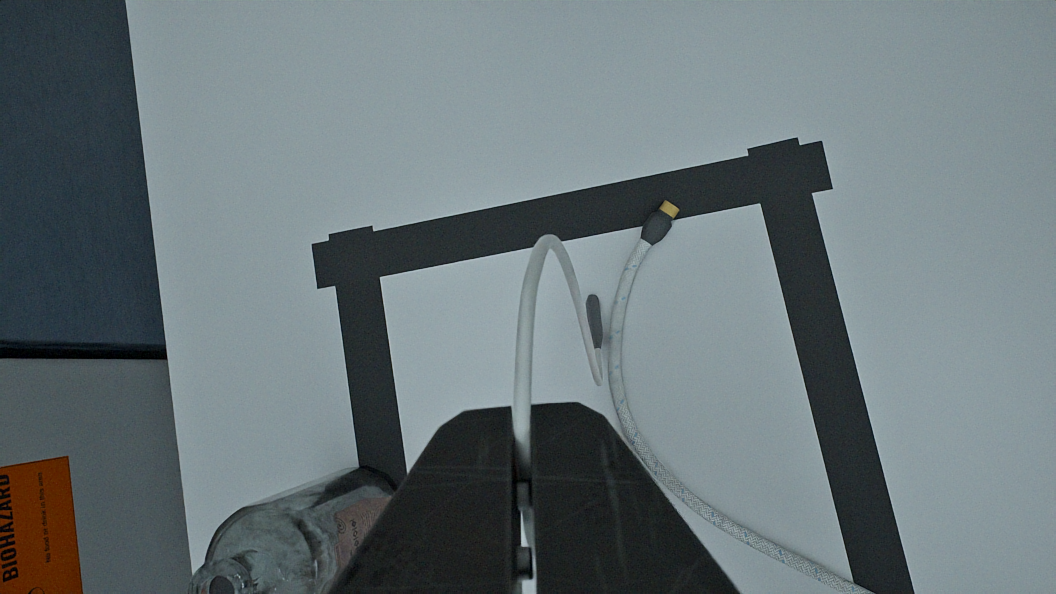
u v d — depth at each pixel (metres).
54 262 0.632
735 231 0.416
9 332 0.571
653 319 0.417
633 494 0.127
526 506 0.145
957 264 0.397
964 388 0.391
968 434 0.388
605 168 0.430
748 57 0.425
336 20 0.464
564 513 0.124
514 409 0.146
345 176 0.453
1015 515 0.381
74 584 0.577
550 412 0.148
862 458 0.394
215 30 0.476
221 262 0.458
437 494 0.131
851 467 0.394
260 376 0.447
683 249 0.419
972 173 0.401
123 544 0.638
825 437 0.398
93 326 0.662
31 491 0.555
